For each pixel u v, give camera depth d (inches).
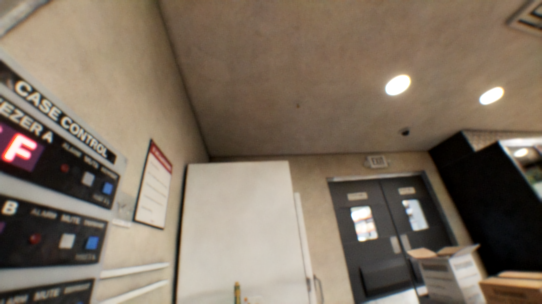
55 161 11.19
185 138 53.95
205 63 47.69
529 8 37.76
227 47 44.51
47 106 10.89
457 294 34.04
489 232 81.72
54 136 11.15
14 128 8.75
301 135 85.09
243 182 51.64
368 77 57.55
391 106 72.00
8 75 8.58
